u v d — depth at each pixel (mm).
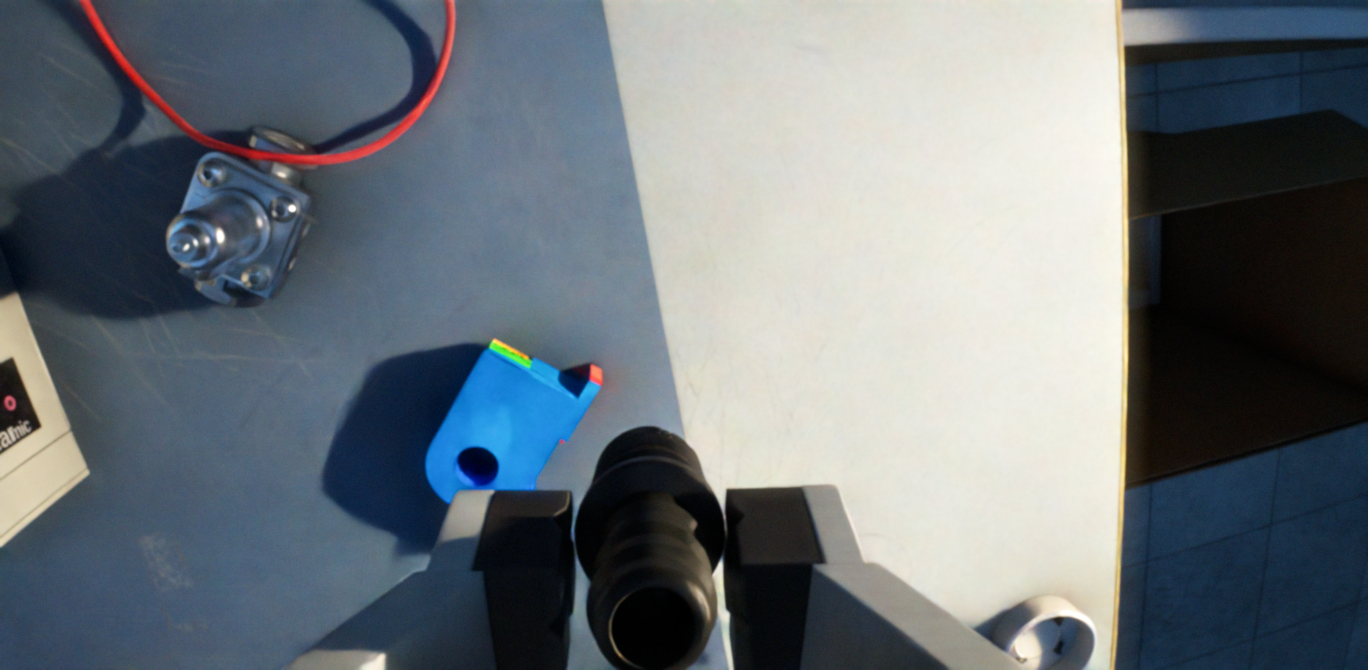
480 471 427
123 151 363
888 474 469
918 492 475
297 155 344
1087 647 509
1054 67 407
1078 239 438
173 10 348
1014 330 450
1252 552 1531
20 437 359
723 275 420
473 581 83
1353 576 1599
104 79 352
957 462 472
